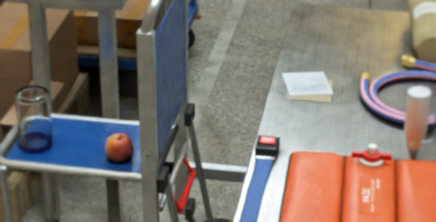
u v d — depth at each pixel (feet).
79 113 11.664
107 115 9.180
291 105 6.561
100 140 8.172
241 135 11.532
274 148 5.933
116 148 7.756
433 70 6.898
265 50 13.622
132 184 10.578
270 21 14.525
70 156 7.940
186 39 8.166
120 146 7.755
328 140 6.154
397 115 6.331
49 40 10.482
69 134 8.256
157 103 7.266
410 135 5.843
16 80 10.296
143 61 6.978
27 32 10.663
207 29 14.244
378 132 6.248
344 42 7.470
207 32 14.149
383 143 6.125
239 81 12.772
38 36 8.912
